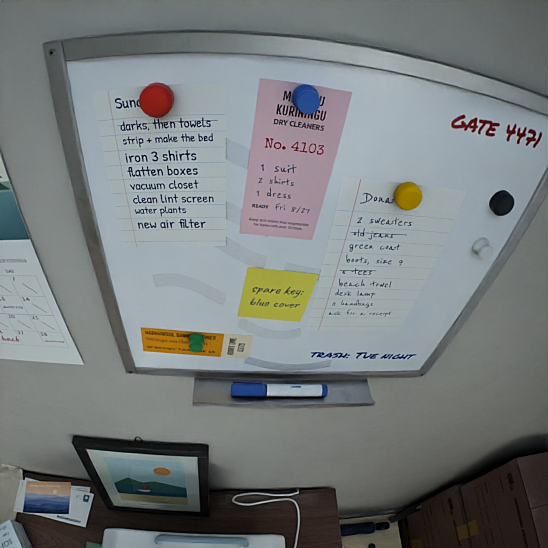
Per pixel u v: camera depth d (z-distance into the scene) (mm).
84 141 260
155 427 672
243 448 747
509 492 756
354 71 216
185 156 271
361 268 355
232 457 792
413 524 1211
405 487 1097
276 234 327
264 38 201
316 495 982
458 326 417
